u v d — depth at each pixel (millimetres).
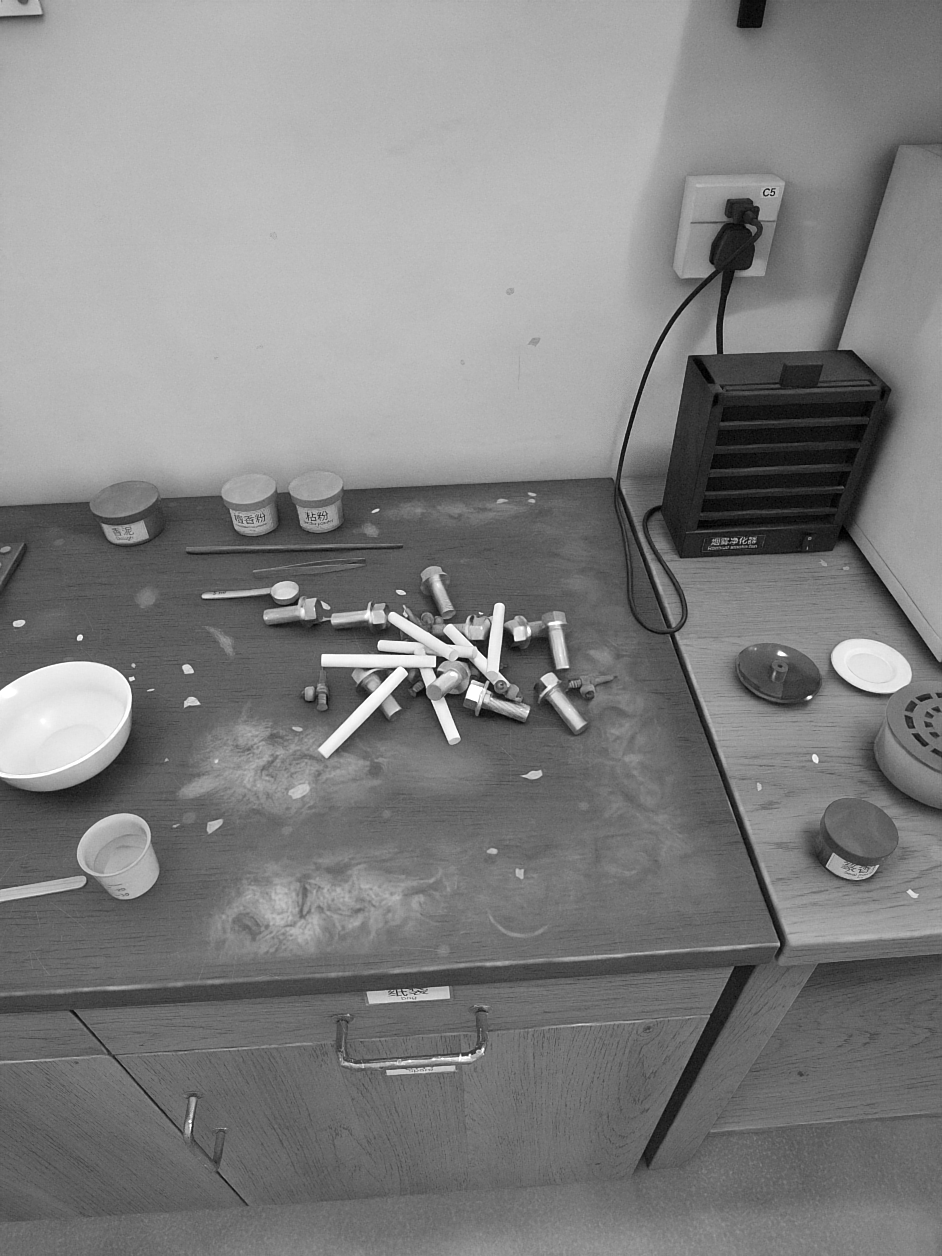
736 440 771
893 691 695
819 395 731
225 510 935
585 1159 957
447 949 539
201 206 749
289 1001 596
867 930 543
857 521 843
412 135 720
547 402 910
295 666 742
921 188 701
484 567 848
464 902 564
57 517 930
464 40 674
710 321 856
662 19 672
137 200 742
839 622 775
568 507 929
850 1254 1036
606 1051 709
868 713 688
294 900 567
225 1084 708
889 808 616
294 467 947
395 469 957
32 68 668
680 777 641
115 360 845
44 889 573
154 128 704
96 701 689
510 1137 873
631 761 654
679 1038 698
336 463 947
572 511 923
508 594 814
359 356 859
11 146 706
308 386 879
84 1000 529
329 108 702
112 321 817
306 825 613
